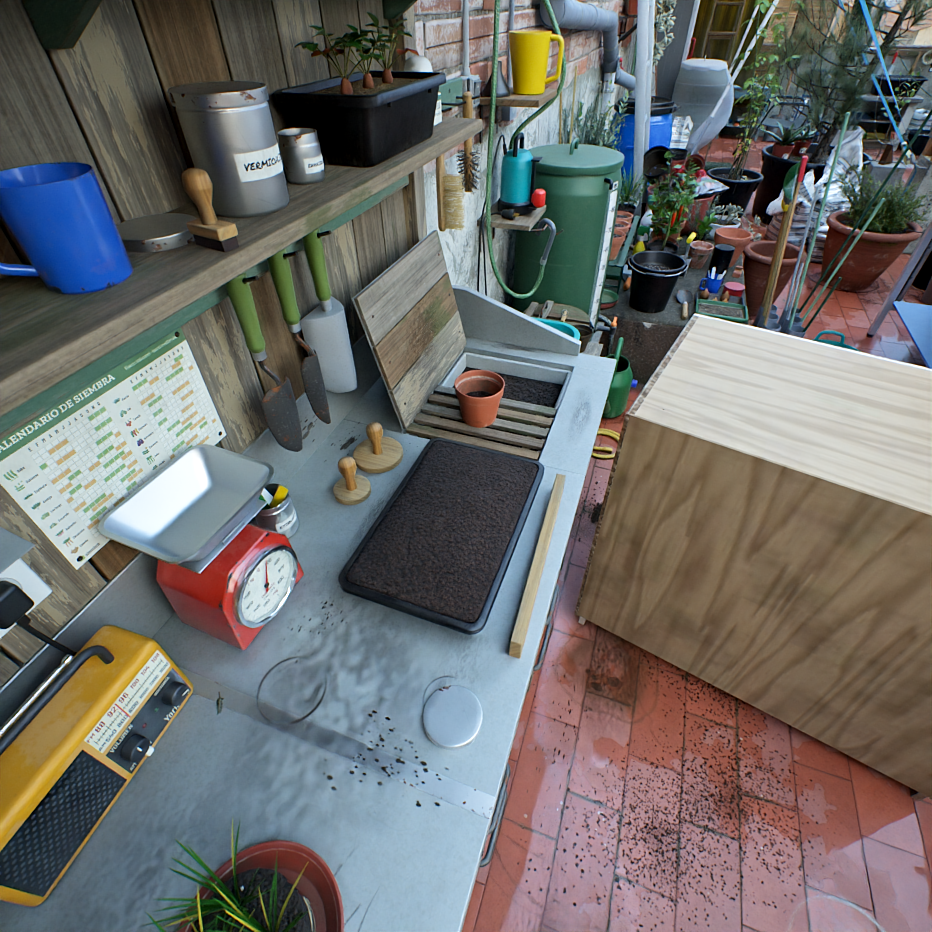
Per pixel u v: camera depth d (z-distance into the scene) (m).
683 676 1.617
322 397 0.934
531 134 2.232
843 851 1.284
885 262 3.462
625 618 1.587
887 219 3.291
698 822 1.332
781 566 1.159
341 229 1.000
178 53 0.609
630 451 1.204
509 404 1.214
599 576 1.537
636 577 1.449
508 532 0.845
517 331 1.379
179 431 0.736
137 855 0.580
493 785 0.628
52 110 0.501
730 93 4.508
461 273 1.807
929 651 1.080
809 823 1.328
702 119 4.687
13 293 0.466
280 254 0.761
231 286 0.699
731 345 1.366
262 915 0.490
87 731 0.550
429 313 1.199
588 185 1.911
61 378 0.395
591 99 3.391
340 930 0.513
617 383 2.463
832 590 1.123
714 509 1.169
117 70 0.549
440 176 1.298
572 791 1.386
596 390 1.248
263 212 0.621
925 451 1.047
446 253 1.633
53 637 0.627
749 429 1.104
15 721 0.551
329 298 0.908
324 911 0.541
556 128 2.648
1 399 0.360
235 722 0.685
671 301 2.716
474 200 1.759
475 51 1.498
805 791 1.381
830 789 1.384
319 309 0.927
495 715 0.689
